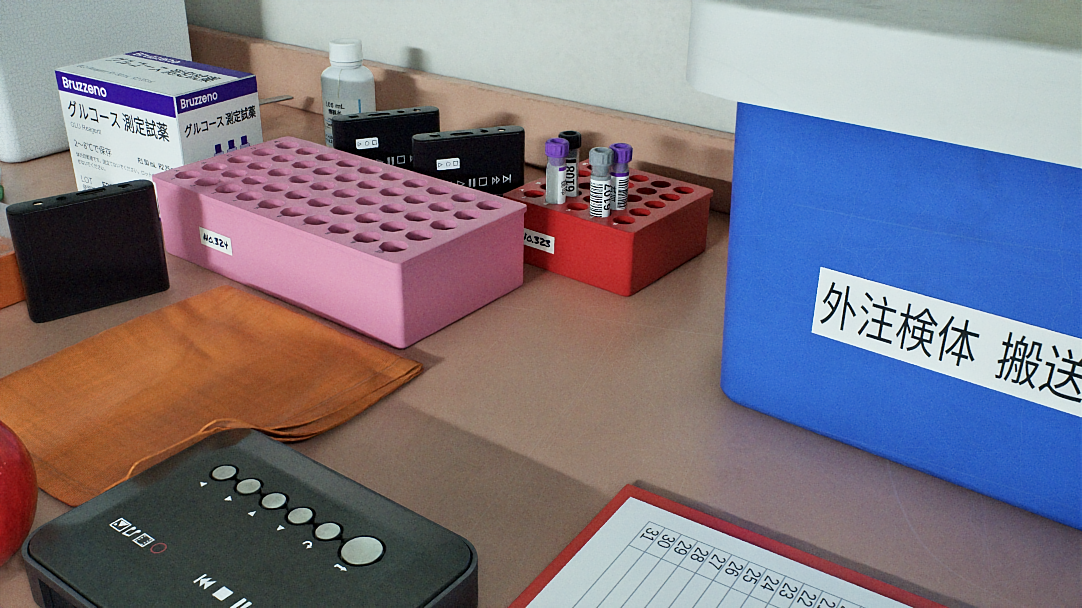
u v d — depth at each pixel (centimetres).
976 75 38.0
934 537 44.5
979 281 43.2
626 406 53.6
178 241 68.7
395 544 38.9
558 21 84.3
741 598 40.3
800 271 48.3
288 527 39.6
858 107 41.1
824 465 49.2
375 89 95.6
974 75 38.1
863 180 44.7
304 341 58.1
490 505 45.9
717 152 77.4
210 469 42.9
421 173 72.1
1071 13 43.6
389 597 36.5
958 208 42.6
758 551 42.9
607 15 81.5
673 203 67.9
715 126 79.5
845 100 41.4
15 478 40.0
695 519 44.8
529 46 86.9
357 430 51.1
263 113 101.3
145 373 54.8
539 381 55.8
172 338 58.3
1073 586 41.9
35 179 82.9
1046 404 43.4
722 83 44.5
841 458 49.8
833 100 41.7
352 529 39.6
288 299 63.3
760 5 42.9
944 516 45.9
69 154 88.8
